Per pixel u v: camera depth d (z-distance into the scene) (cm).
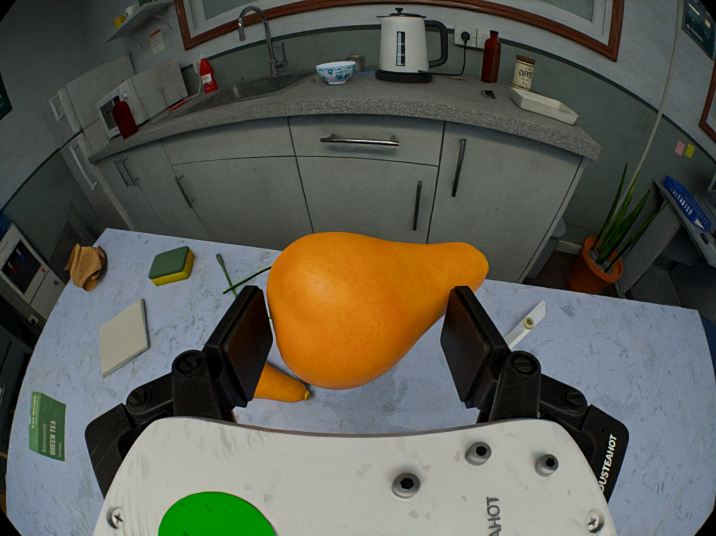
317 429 27.3
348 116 58.9
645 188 78.6
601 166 86.0
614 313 31.9
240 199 91.6
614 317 31.5
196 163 81.1
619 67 46.0
